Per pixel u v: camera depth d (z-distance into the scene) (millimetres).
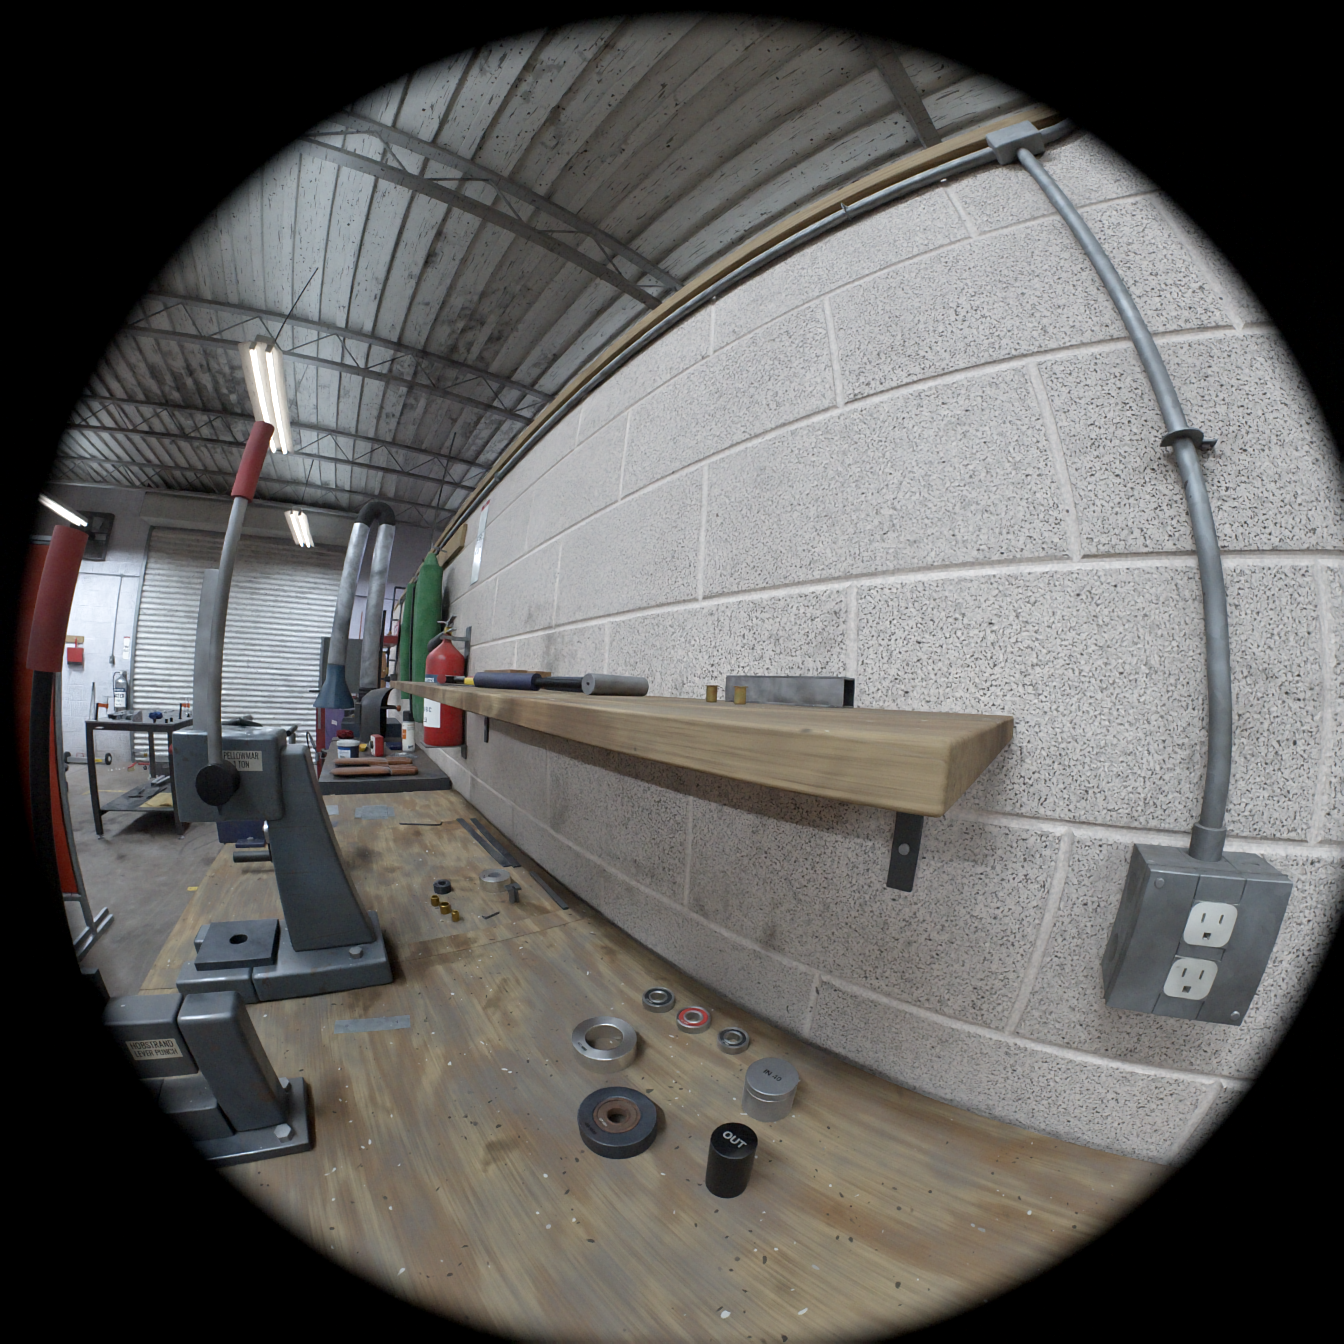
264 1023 221
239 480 247
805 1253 122
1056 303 203
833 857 378
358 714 1870
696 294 559
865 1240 125
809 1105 268
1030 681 264
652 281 1718
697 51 457
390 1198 119
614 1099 257
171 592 2767
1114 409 193
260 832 602
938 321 290
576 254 1273
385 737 2199
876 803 92
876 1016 322
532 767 860
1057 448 236
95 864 851
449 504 4728
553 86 545
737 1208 164
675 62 502
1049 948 226
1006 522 274
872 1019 324
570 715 194
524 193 1030
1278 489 106
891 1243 118
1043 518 251
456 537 1512
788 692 358
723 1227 148
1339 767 81
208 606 270
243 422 2076
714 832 488
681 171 1026
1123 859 198
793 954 398
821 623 401
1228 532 143
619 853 625
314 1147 129
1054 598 249
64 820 528
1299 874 93
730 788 474
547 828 813
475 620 1235
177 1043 94
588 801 691
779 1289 97
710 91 627
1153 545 188
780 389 435
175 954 230
